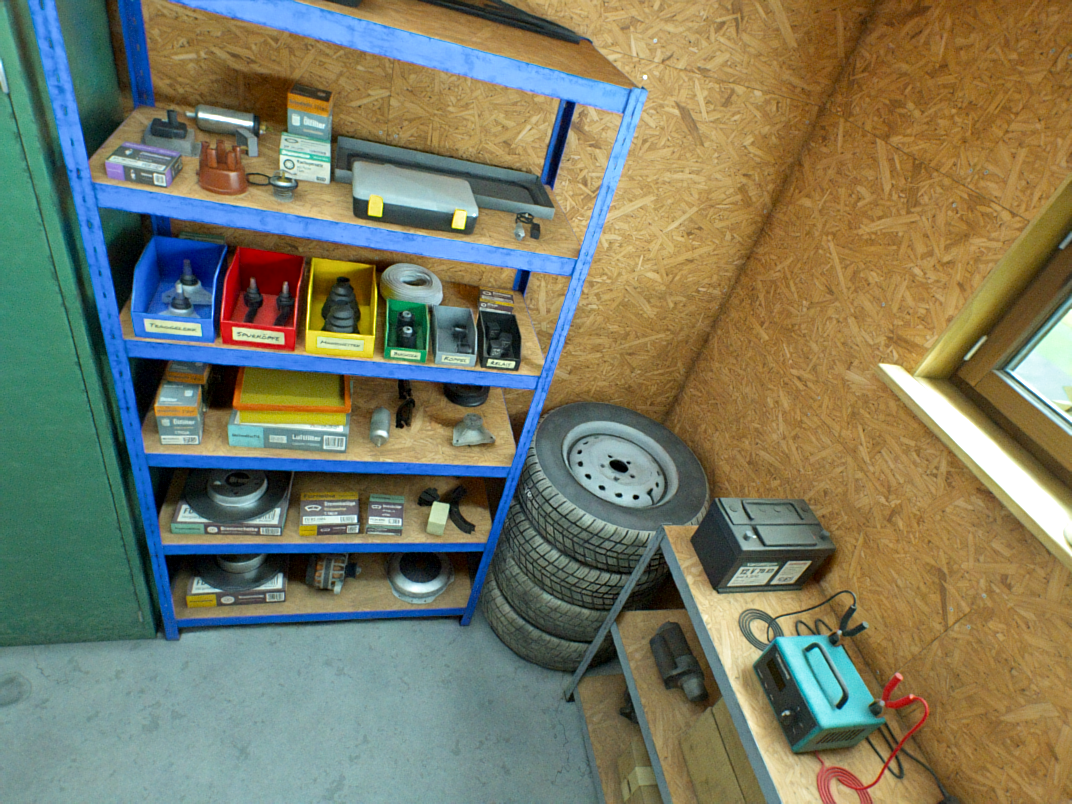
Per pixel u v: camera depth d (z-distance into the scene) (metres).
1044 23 1.225
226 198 1.205
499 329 1.653
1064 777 1.109
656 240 1.938
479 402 2.002
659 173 1.795
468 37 1.162
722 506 1.540
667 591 2.390
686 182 1.830
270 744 1.897
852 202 1.642
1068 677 1.110
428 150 1.627
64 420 1.430
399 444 1.783
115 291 1.454
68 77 1.017
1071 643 1.109
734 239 1.992
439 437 1.848
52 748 1.760
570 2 1.474
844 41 1.659
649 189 1.821
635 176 1.786
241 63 1.426
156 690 1.931
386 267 1.819
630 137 1.256
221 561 2.048
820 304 1.724
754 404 1.965
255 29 1.390
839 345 1.649
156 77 1.413
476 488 2.225
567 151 1.700
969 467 1.225
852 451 1.585
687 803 1.559
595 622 2.100
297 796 1.815
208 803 1.752
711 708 1.553
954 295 1.354
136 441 1.506
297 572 2.217
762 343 1.948
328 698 2.038
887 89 1.563
